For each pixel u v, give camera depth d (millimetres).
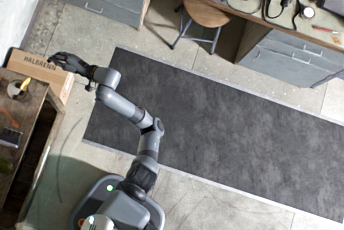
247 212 2698
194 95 2770
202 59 2818
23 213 2402
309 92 2883
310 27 2117
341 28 2139
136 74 2740
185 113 2743
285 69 2593
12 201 2464
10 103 1870
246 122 2789
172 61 2788
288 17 2109
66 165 2595
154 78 2752
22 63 2377
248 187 2722
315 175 2794
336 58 2236
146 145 1723
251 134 2780
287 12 2113
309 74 2552
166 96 2744
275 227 2707
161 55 2784
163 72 2766
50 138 2461
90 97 2679
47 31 2708
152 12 2822
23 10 2422
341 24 2143
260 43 2348
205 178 2695
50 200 2550
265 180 2745
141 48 2774
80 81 2686
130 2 2360
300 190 2766
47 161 2583
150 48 2782
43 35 2701
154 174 1619
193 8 2328
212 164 2714
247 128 2783
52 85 2380
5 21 2209
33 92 1891
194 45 2825
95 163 2620
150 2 2831
